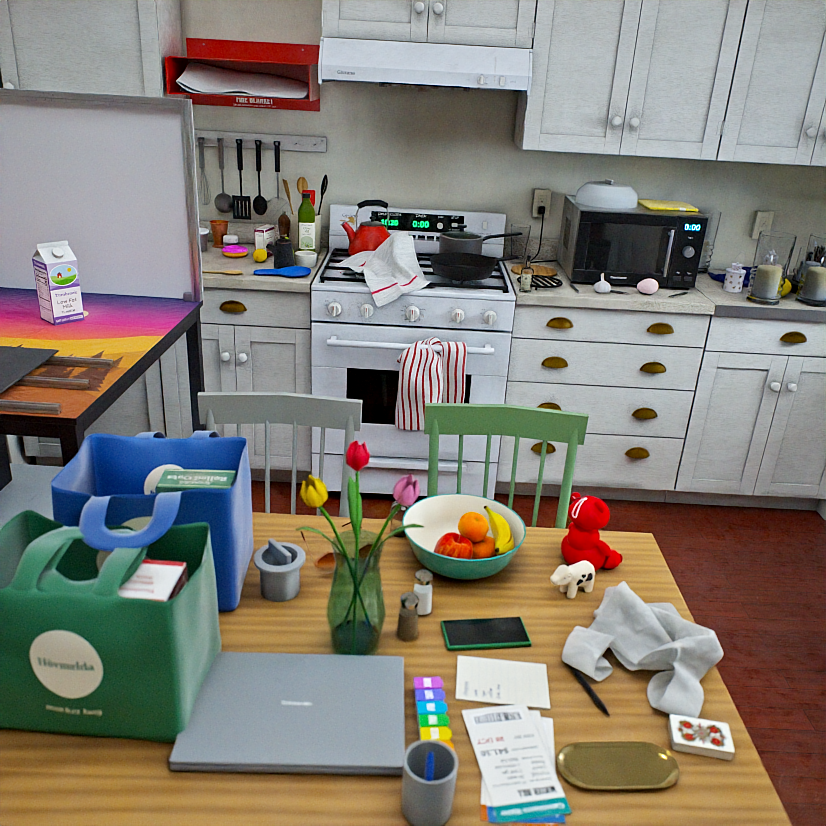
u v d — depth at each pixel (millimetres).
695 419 3144
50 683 1097
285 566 1431
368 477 3206
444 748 1058
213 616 1264
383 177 3362
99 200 2580
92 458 1507
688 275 3072
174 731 1132
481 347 2963
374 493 3335
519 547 1537
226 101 3244
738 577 2907
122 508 1321
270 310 2991
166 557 1256
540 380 3089
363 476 3204
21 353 2074
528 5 2803
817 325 2978
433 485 2033
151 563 1154
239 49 3163
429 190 3380
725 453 3213
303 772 1105
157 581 1116
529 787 1105
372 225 3174
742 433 3175
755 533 3197
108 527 1220
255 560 1445
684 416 3142
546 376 3082
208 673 1250
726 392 3104
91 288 2703
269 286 2928
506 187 3370
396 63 2769
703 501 3388
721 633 2606
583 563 1518
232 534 1365
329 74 2776
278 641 1360
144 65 2903
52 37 2877
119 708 1116
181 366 3098
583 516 1549
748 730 2222
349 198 3399
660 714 1250
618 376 3077
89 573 1300
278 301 2976
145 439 1519
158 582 1114
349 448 1293
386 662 1293
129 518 1334
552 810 1073
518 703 1251
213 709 1182
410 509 1626
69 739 1145
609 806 1088
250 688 1225
